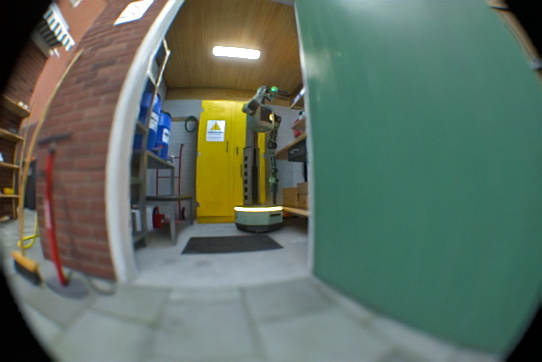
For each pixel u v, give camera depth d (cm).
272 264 92.8
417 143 34.9
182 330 34.1
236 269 84.6
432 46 24.2
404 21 28.4
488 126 16.9
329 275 65.1
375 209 47.7
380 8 33.7
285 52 196.1
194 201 256.6
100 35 43.9
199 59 193.1
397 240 39.7
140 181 99.3
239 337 35.6
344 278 57.1
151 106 106.3
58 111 38.1
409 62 32.2
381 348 25.6
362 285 48.8
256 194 199.3
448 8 13.7
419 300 29.3
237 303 53.5
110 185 51.5
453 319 18.3
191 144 259.4
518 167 10.9
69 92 40.6
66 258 38.1
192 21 123.4
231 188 228.9
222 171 227.0
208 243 128.4
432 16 19.6
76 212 44.5
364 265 49.5
